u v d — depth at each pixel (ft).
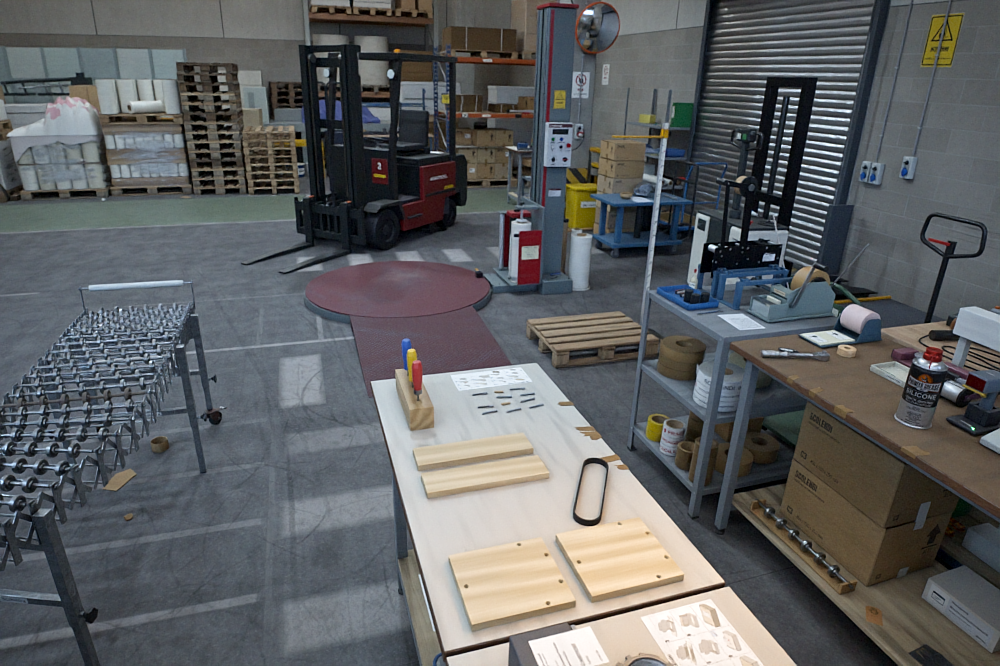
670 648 3.676
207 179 32.629
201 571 7.977
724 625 3.843
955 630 6.635
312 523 8.928
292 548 8.436
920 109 17.599
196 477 9.851
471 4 42.030
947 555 7.859
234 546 8.430
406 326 15.535
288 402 12.221
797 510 8.195
